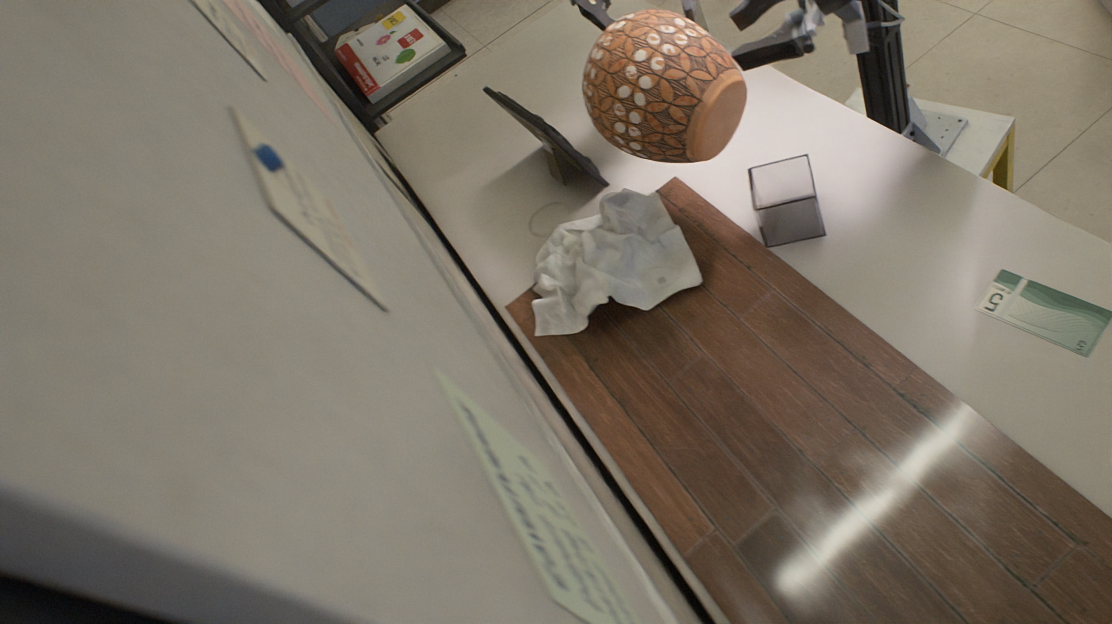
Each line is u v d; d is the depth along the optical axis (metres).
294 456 0.154
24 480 0.088
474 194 1.228
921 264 0.854
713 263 0.956
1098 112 2.015
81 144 0.170
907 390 0.760
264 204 0.281
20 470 0.088
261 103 0.448
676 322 0.915
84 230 0.143
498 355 0.587
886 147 0.987
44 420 0.097
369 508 0.169
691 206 1.036
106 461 0.102
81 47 0.220
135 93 0.235
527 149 1.258
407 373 0.293
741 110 0.900
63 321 0.116
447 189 1.262
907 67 2.383
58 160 0.154
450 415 0.307
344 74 1.749
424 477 0.220
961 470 0.693
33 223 0.129
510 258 1.097
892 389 0.766
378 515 0.171
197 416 0.132
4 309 0.106
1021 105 2.122
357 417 0.205
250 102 0.416
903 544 0.669
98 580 0.098
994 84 2.209
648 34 0.831
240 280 0.200
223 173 0.261
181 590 0.107
